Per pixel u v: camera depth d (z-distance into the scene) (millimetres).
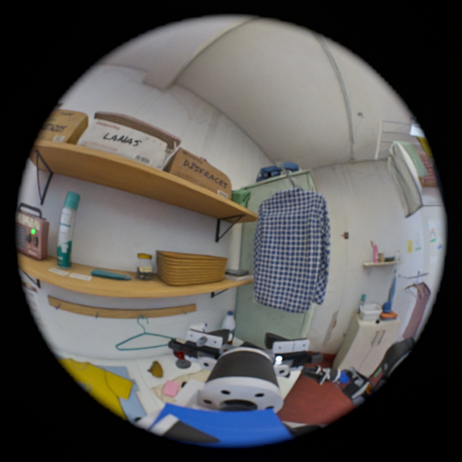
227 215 663
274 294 460
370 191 819
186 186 366
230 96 644
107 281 216
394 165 247
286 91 500
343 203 1104
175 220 560
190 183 375
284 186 721
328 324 927
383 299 497
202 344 93
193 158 399
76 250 212
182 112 548
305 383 446
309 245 402
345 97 271
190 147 617
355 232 965
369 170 796
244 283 550
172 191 402
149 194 423
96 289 154
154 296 269
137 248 421
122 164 217
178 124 542
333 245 1150
